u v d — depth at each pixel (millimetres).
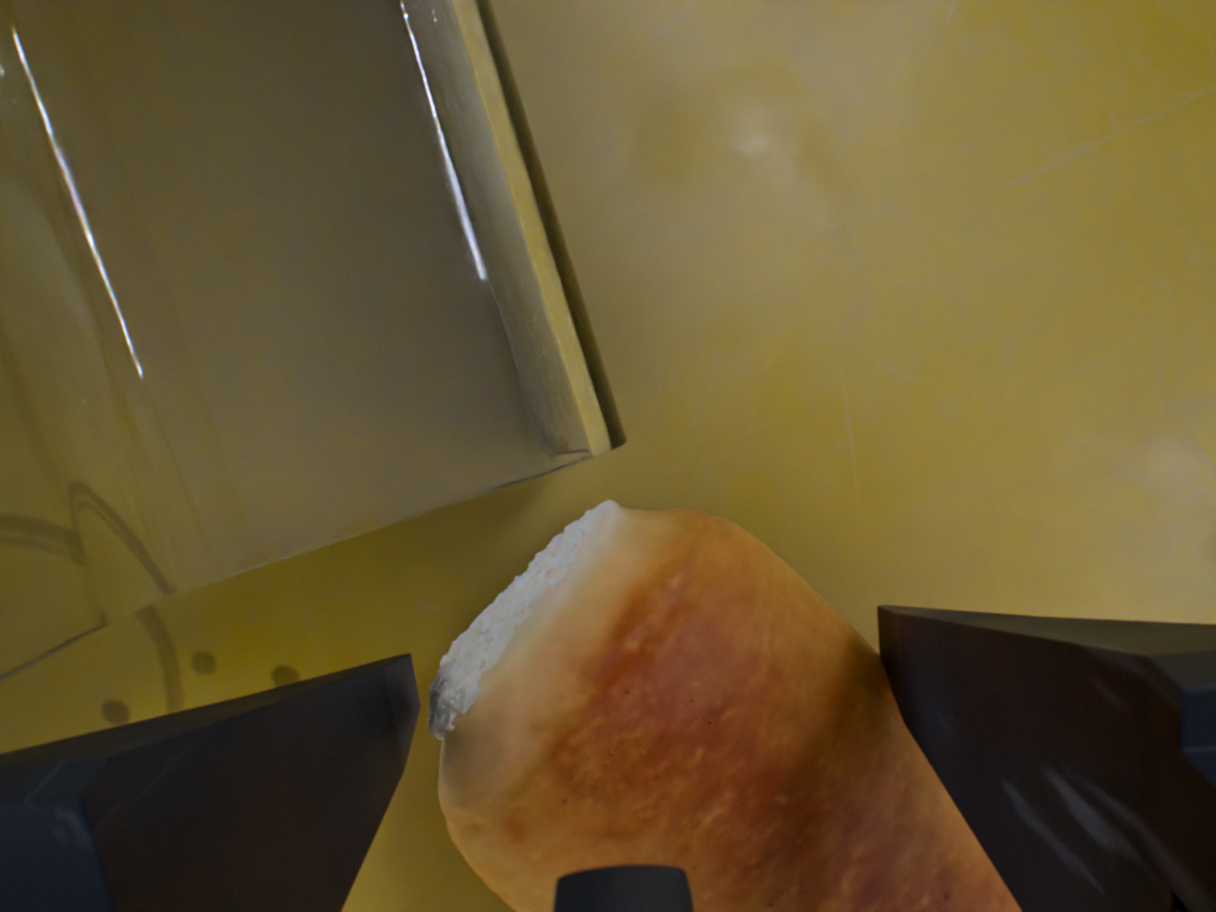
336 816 133
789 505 198
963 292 201
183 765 103
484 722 144
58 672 180
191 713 118
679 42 190
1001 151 201
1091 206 204
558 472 191
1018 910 153
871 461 200
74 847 88
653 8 190
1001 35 200
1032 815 114
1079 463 206
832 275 197
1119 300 206
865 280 198
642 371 192
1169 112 205
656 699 139
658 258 192
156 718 117
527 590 151
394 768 152
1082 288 204
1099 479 207
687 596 145
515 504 190
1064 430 205
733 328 195
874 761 148
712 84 192
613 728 138
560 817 138
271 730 119
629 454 193
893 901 145
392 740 152
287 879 120
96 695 181
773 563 159
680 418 194
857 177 197
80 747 101
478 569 190
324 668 187
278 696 126
